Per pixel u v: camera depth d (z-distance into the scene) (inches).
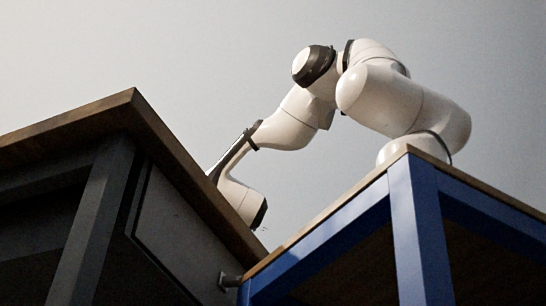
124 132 37.00
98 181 34.54
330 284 36.84
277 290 35.71
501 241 29.53
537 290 33.74
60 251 36.45
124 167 35.93
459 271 33.86
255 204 61.55
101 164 35.57
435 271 24.56
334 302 38.02
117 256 35.68
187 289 37.21
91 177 35.19
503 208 29.43
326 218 32.94
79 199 38.62
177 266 37.02
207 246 40.61
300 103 59.64
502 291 34.35
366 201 30.21
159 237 36.38
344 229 31.04
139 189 36.51
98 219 32.60
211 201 40.05
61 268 30.96
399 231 26.72
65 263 31.07
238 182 62.72
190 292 37.37
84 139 38.32
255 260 43.41
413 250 25.34
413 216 26.31
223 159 62.13
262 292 36.12
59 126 38.07
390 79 43.16
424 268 24.40
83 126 37.56
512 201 29.99
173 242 37.44
